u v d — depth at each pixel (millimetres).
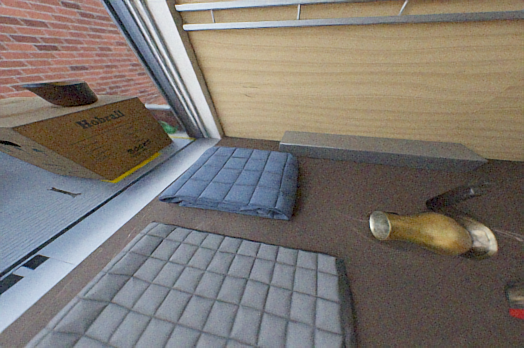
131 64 2351
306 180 638
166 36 534
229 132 953
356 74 562
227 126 912
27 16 1450
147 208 525
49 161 548
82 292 313
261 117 809
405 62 507
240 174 519
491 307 316
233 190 456
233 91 711
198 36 553
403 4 406
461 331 289
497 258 392
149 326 286
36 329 294
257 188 458
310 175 664
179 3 487
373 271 370
